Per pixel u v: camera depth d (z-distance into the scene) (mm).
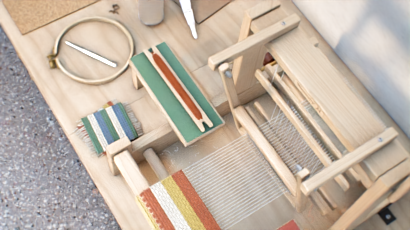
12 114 2021
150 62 1131
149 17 1245
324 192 1075
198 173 1134
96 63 1232
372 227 1108
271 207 1113
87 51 1232
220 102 1129
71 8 1287
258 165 1151
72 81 1208
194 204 994
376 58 1171
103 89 1205
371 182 1095
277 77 1014
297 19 891
